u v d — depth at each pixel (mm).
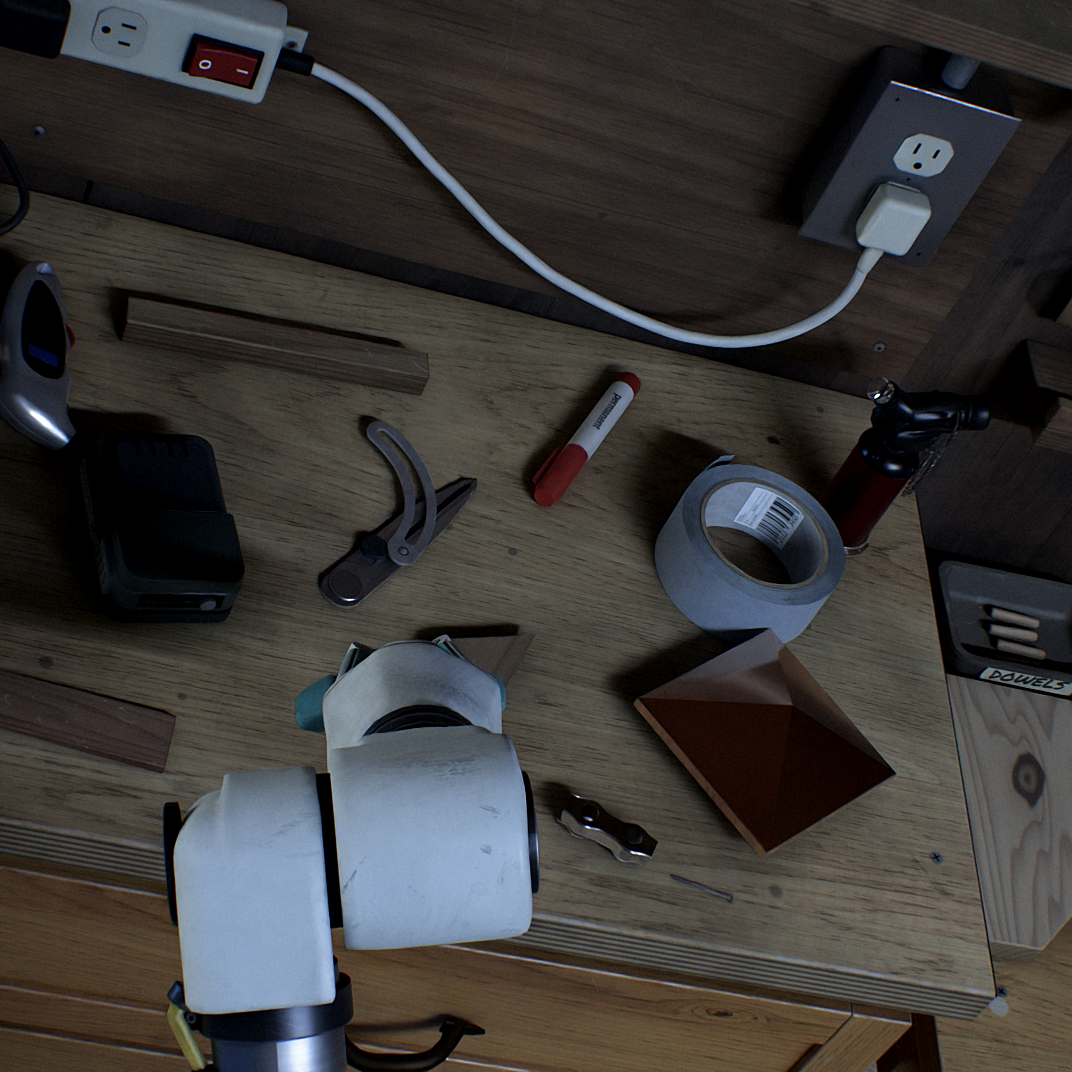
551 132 1423
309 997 856
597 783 1327
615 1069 1403
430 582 1378
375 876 851
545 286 1522
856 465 1473
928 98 1355
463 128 1420
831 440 1585
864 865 1358
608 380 1544
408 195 1460
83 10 1307
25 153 1429
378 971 1309
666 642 1414
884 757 1418
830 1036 1365
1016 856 1571
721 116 1416
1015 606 1749
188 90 1394
